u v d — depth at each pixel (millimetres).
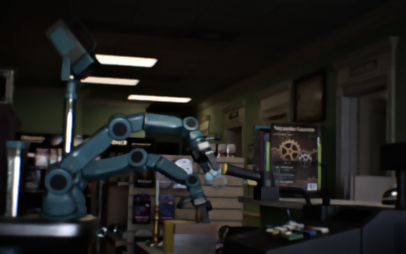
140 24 6699
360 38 6359
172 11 6141
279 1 5703
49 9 6191
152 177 4216
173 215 4217
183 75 9742
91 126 12867
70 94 2859
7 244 2592
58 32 2869
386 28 5861
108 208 5430
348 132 6650
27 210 9534
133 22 6604
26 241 2586
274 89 8621
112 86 11056
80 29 6992
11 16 6496
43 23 6747
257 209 9273
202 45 7599
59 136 9671
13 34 7302
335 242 1365
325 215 1596
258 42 7361
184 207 4343
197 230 2286
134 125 2629
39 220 2607
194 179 2908
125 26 6802
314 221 1611
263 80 9258
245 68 9019
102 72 9676
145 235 4179
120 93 11902
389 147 1500
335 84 6878
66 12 6275
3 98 8402
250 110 9845
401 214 1407
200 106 13006
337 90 6724
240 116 10290
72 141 2855
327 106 7053
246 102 10074
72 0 5861
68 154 2615
